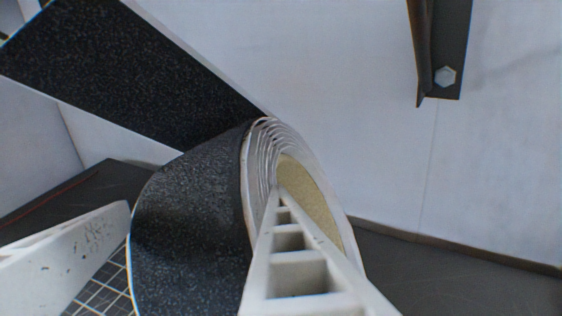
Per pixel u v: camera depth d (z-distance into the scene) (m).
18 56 0.094
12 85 0.538
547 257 0.282
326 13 0.280
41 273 0.075
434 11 0.236
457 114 0.266
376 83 0.289
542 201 0.263
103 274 0.319
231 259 0.096
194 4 0.344
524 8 0.209
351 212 0.374
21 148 0.570
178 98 0.133
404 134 0.298
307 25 0.294
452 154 0.284
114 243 0.109
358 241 0.333
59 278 0.081
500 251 0.304
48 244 0.078
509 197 0.276
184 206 0.111
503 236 0.295
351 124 0.321
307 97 0.331
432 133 0.285
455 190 0.299
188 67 0.120
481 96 0.250
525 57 0.223
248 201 0.100
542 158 0.248
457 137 0.275
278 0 0.296
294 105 0.343
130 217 0.122
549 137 0.238
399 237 0.357
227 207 0.101
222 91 0.136
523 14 0.211
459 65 0.245
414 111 0.284
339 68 0.299
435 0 0.232
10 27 0.516
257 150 0.118
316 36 0.295
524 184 0.264
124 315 0.275
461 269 0.288
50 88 0.110
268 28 0.315
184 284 0.101
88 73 0.109
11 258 0.068
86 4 0.087
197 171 0.117
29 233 0.391
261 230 0.071
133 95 0.125
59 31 0.092
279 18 0.304
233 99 0.143
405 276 0.289
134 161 0.564
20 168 0.574
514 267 0.304
